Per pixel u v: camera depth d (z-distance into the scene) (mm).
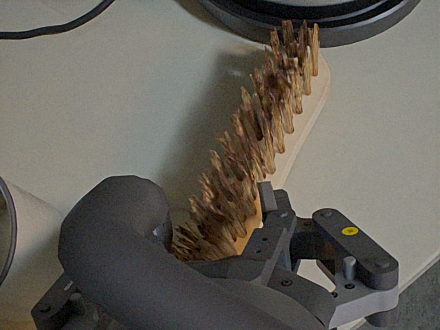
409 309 1095
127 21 375
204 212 294
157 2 375
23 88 375
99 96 360
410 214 302
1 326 324
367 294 189
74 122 358
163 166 337
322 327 161
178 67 356
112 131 351
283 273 199
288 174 322
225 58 352
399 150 314
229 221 293
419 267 292
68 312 200
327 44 335
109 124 353
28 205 284
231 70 349
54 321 192
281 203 263
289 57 304
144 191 56
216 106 343
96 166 345
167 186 333
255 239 214
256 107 319
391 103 323
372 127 321
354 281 198
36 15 393
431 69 325
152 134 345
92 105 359
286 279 196
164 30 367
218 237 285
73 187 344
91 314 203
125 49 368
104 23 378
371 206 307
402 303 1102
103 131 352
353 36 329
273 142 310
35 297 288
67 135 356
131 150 344
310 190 317
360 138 320
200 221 282
